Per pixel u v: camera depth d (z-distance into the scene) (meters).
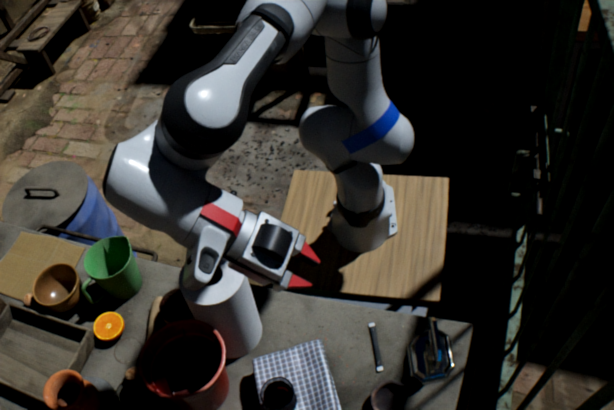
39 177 1.995
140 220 0.698
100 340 1.242
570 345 0.580
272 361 0.978
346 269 1.239
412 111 2.416
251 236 0.676
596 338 1.359
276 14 0.711
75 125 3.380
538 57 1.638
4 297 1.448
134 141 0.723
